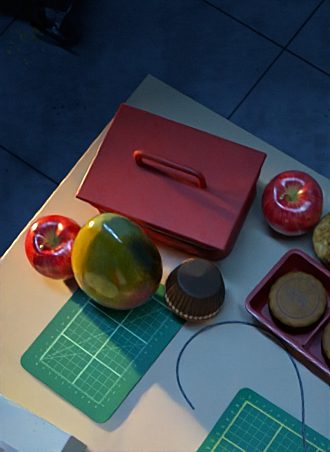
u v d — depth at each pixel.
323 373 0.868
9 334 0.887
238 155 0.862
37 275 0.904
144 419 0.860
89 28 1.823
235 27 1.815
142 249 0.804
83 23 1.827
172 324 0.883
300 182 0.855
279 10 1.823
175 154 0.864
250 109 1.764
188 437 0.855
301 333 0.878
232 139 0.939
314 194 0.849
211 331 0.883
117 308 0.851
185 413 0.861
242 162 0.860
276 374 0.869
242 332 0.882
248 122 1.756
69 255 0.847
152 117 0.876
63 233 0.843
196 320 0.859
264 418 0.855
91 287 0.821
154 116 0.876
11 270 0.906
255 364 0.873
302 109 1.761
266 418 0.855
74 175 0.933
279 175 0.861
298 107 1.762
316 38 1.803
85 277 0.814
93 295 0.833
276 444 0.848
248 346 0.878
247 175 0.856
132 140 0.870
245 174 0.857
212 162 0.861
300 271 0.893
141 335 0.881
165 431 0.857
